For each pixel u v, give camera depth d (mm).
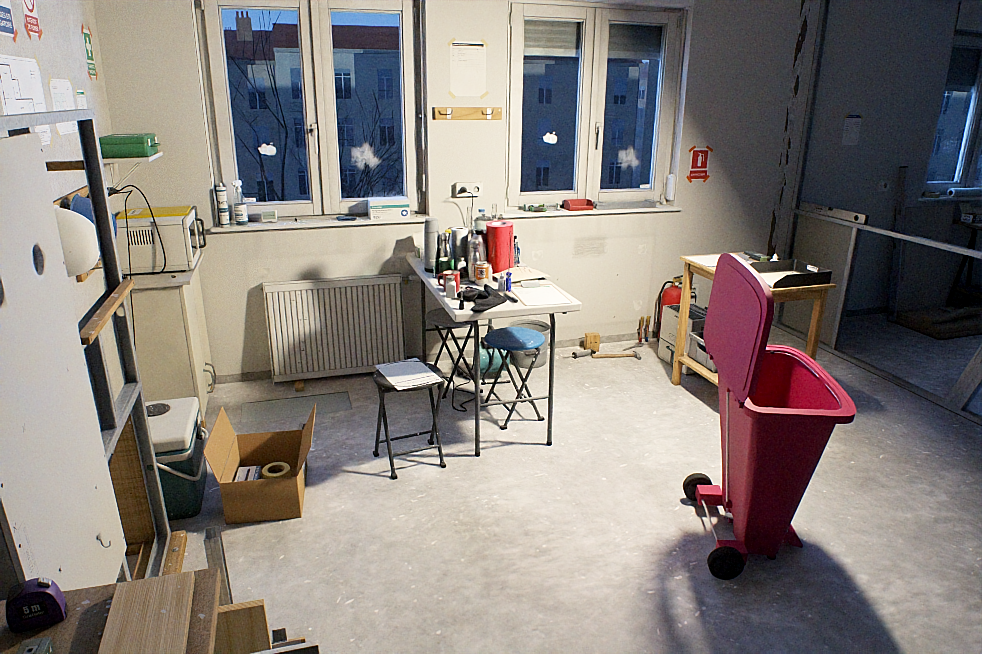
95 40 3090
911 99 4681
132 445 2299
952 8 4533
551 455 3149
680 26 4098
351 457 3114
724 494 2633
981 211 5153
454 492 2848
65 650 940
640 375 4058
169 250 3111
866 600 2224
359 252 3872
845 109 4540
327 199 3784
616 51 4108
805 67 4339
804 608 2193
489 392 3621
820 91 4433
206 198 3530
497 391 3824
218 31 3357
